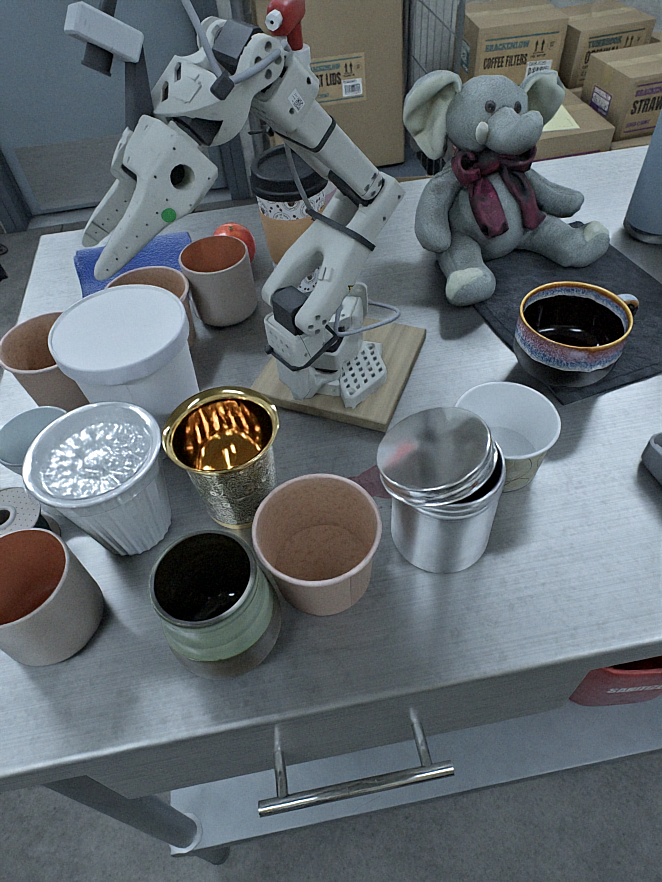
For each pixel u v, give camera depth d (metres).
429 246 0.708
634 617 0.454
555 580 0.478
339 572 0.486
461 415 0.445
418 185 0.914
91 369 0.479
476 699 0.484
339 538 0.506
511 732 0.993
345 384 0.595
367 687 0.433
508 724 1.001
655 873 1.061
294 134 0.400
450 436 0.433
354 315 0.583
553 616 0.459
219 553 0.432
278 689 0.436
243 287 0.686
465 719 0.526
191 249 0.700
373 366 0.609
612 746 0.970
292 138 0.418
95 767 0.429
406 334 0.663
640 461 0.549
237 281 0.674
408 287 0.746
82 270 0.785
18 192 2.661
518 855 1.090
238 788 0.965
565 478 0.542
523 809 1.136
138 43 0.340
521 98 0.674
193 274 0.658
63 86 2.403
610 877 1.061
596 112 2.038
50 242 0.874
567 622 0.455
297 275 0.520
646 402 0.595
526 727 0.996
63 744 0.421
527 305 0.604
